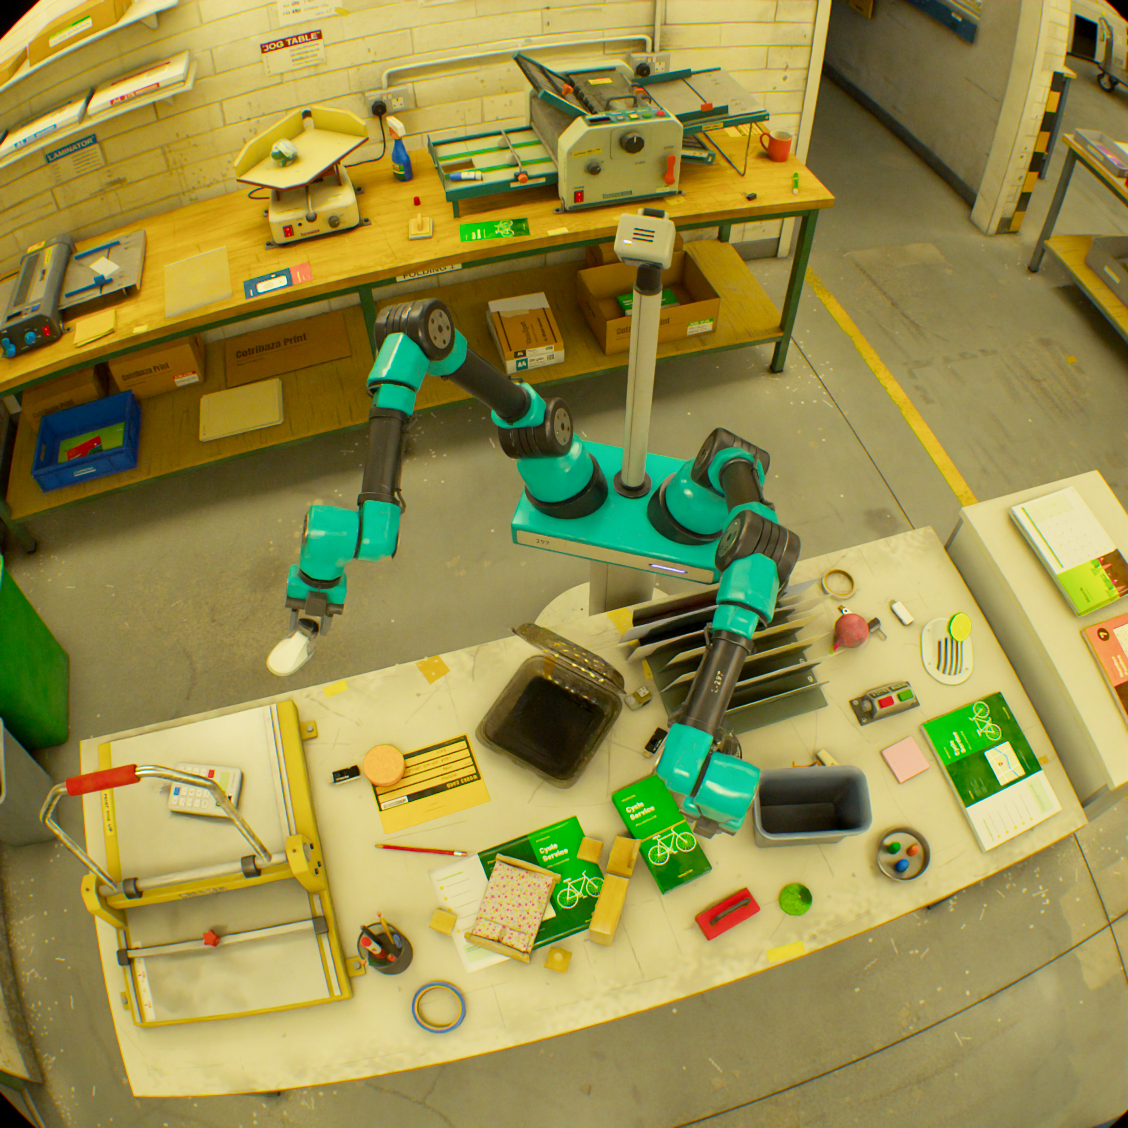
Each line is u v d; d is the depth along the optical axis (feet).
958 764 5.392
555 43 8.852
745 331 10.564
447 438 10.559
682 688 5.785
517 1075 6.617
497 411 5.741
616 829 5.272
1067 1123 5.752
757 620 4.197
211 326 8.095
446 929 4.829
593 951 4.847
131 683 8.710
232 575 9.479
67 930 7.133
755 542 4.382
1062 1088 6.055
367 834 5.252
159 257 8.438
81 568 9.551
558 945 4.869
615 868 4.947
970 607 6.121
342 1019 4.590
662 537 6.389
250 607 9.244
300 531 9.807
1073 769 5.425
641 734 5.626
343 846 5.205
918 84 13.768
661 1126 6.330
